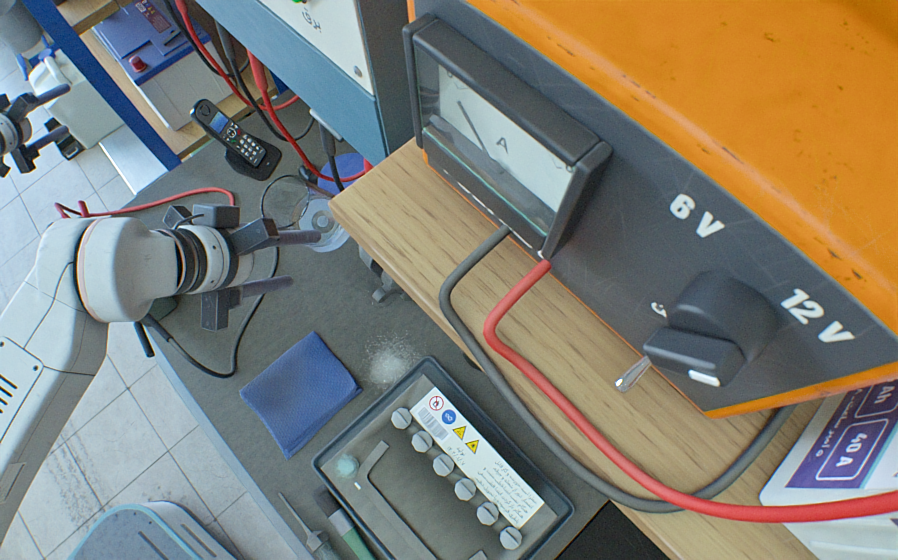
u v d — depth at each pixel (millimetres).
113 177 1976
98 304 348
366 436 608
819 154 110
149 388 1631
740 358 123
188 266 429
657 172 128
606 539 767
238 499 1494
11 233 1879
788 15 129
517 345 229
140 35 922
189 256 430
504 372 224
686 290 138
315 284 871
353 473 587
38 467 350
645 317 185
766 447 209
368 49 238
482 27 142
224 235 476
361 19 221
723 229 123
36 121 2115
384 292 788
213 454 1547
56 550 1412
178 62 922
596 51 123
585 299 215
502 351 216
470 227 253
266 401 781
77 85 1792
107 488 1498
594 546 763
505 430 771
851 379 121
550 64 132
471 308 236
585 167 132
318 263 887
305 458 757
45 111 2137
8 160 2030
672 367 136
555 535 710
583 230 177
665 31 125
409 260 246
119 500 1485
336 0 222
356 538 693
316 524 719
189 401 791
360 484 576
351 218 256
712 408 191
